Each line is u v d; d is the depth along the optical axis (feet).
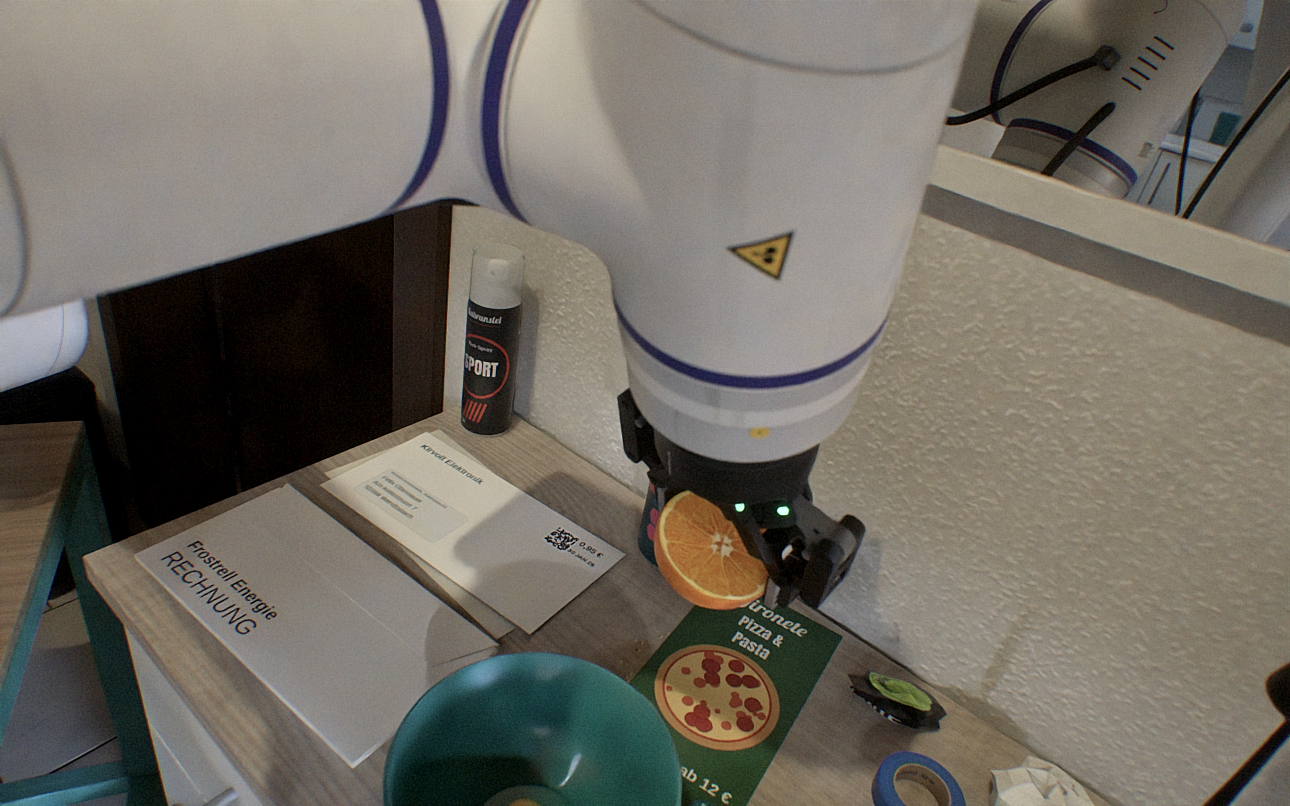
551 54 0.716
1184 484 1.413
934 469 1.713
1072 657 1.645
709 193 0.670
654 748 1.377
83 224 0.507
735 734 1.648
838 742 1.673
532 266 2.315
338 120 0.636
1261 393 1.300
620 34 0.610
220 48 0.537
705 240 0.713
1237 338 1.297
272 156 0.599
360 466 2.172
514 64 0.734
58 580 4.858
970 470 1.662
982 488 1.657
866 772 1.622
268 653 1.613
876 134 0.626
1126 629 1.557
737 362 0.833
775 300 0.756
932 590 1.808
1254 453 1.332
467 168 0.801
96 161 0.491
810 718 1.714
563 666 1.470
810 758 1.629
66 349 2.251
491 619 1.801
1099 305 1.412
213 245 0.625
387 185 0.739
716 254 0.721
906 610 1.869
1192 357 1.346
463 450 2.310
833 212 0.678
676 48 0.580
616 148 0.707
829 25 0.543
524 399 2.529
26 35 0.444
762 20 0.542
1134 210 1.293
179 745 1.924
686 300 0.786
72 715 4.353
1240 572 1.400
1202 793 1.563
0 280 0.493
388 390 5.993
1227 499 1.378
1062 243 1.419
